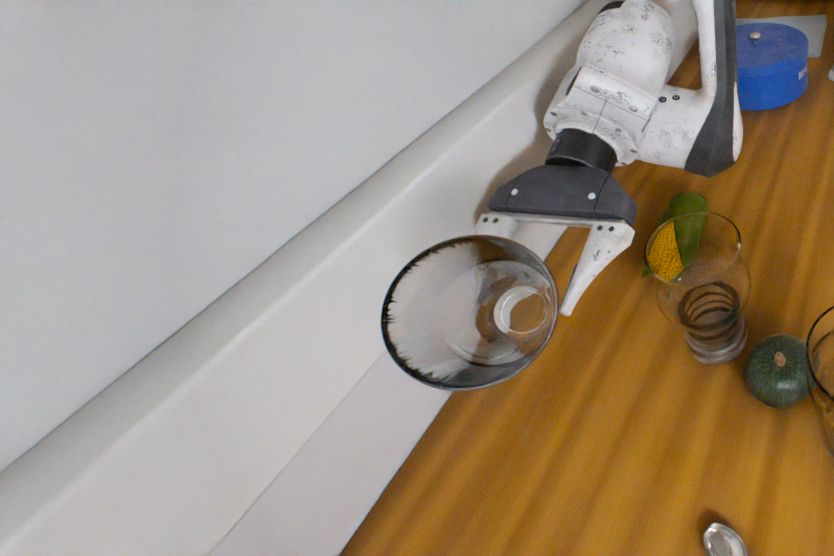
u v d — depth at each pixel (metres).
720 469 0.426
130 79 0.264
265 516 0.345
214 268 0.306
